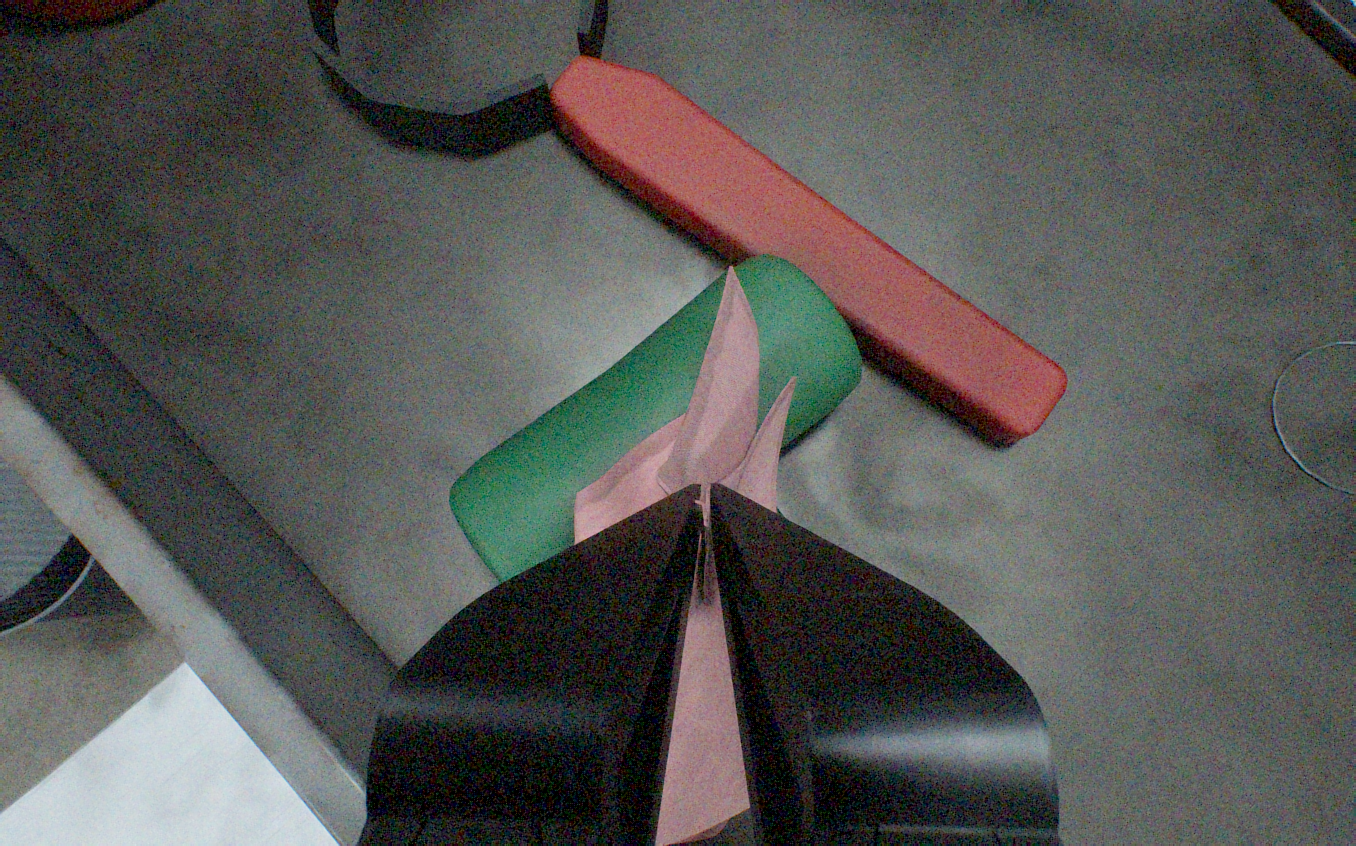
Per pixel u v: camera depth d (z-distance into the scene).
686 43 0.294
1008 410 0.248
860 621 0.084
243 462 0.265
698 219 0.262
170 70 0.291
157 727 0.417
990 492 0.263
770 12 0.297
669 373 0.220
